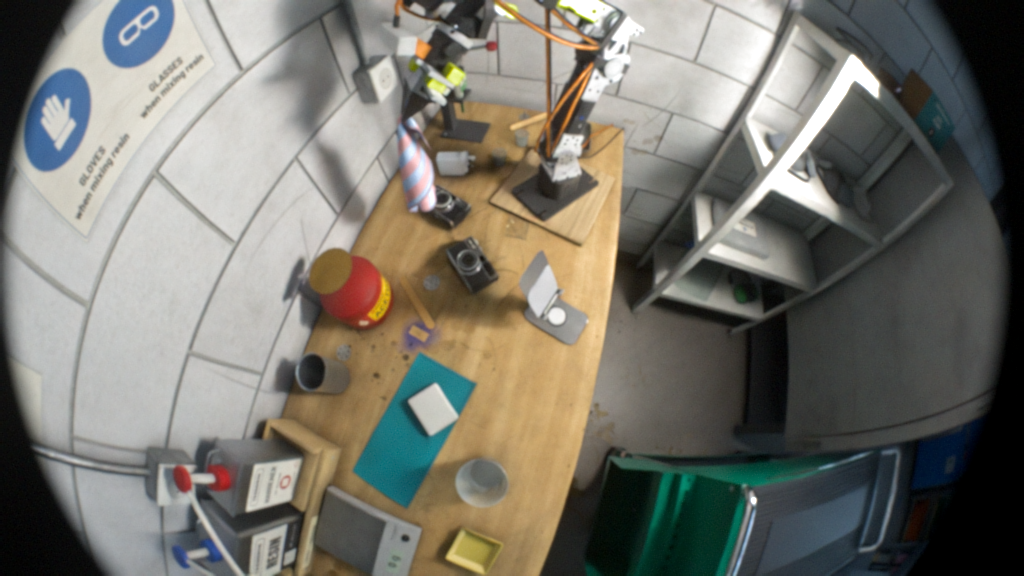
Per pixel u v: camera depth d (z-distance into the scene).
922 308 0.284
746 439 1.174
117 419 0.130
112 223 0.145
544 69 0.834
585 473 1.190
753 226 0.920
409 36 0.288
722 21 0.491
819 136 0.594
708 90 0.693
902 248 0.405
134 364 0.184
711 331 1.479
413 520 0.439
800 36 0.387
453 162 0.764
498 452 0.508
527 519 0.444
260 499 0.291
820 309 0.841
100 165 0.107
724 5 0.448
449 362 0.590
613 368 1.421
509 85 0.924
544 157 0.619
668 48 0.635
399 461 0.495
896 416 0.284
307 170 0.503
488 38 0.777
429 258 0.698
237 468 0.262
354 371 0.578
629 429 1.276
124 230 0.166
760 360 1.260
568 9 0.328
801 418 0.762
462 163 0.765
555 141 0.565
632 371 1.408
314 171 0.523
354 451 0.500
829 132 0.561
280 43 0.326
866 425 0.407
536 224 0.731
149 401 0.201
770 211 0.974
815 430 0.655
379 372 0.578
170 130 0.202
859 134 0.475
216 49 0.217
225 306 0.369
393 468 0.487
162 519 0.142
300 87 0.408
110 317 0.148
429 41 0.340
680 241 1.376
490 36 0.769
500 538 0.426
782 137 0.576
